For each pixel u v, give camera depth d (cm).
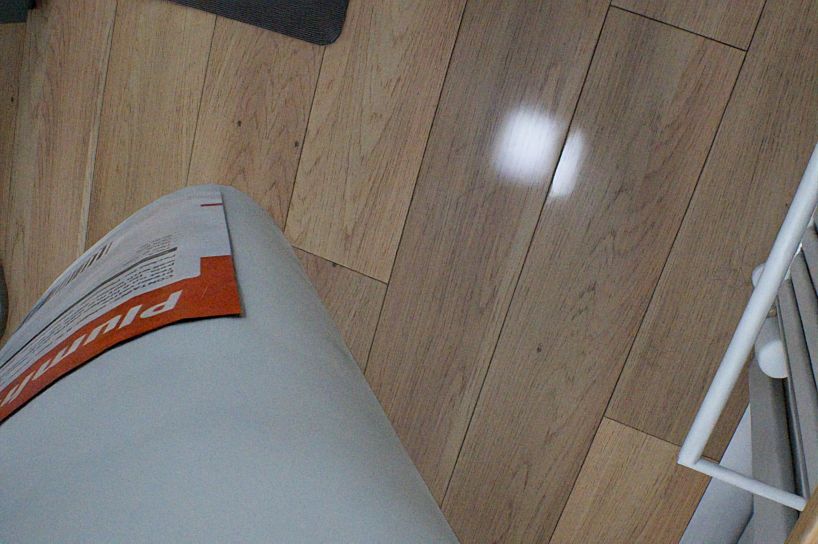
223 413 5.0
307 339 7.3
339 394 6.3
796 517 69.8
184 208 13.2
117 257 11.3
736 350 44.1
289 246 15.0
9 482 5.0
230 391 5.4
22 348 9.7
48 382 6.8
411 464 6.6
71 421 5.5
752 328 43.5
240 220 12.5
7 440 6.0
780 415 87.8
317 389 6.0
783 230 41.7
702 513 120.3
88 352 7.0
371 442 5.7
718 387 45.0
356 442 5.3
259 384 5.6
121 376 6.0
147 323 7.1
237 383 5.5
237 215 12.9
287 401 5.4
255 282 8.6
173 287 8.1
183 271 8.7
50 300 12.3
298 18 115.2
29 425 6.0
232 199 14.7
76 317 8.9
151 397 5.4
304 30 115.4
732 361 44.3
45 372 7.2
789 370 70.1
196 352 6.2
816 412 57.9
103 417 5.3
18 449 5.6
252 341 6.6
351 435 5.4
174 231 11.3
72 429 5.4
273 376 5.8
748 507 117.7
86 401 5.8
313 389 5.9
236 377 5.6
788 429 85.4
